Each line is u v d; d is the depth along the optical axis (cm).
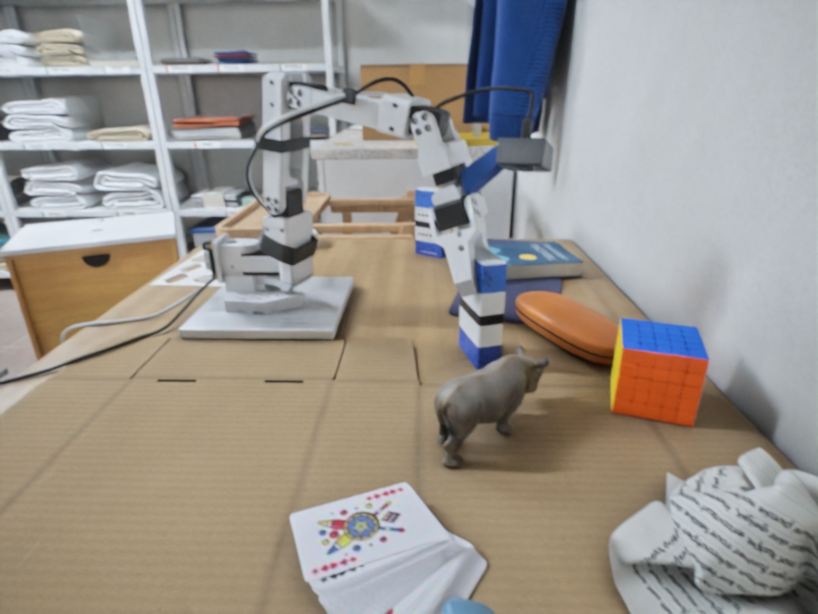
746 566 25.5
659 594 27.8
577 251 87.0
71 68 248.2
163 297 69.7
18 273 200.5
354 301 67.6
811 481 27.4
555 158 107.0
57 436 41.3
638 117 66.2
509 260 74.4
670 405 41.4
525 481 36.0
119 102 296.7
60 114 279.8
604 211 78.4
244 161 307.2
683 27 54.9
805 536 25.1
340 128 298.1
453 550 29.4
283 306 60.9
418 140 46.8
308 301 63.6
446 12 273.6
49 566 30.0
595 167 82.5
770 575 25.2
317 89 51.2
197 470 37.4
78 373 50.5
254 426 42.2
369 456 38.6
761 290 42.3
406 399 45.6
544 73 96.6
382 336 58.0
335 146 153.6
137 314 64.5
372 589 27.0
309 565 28.1
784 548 25.0
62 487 35.9
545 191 115.5
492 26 100.8
